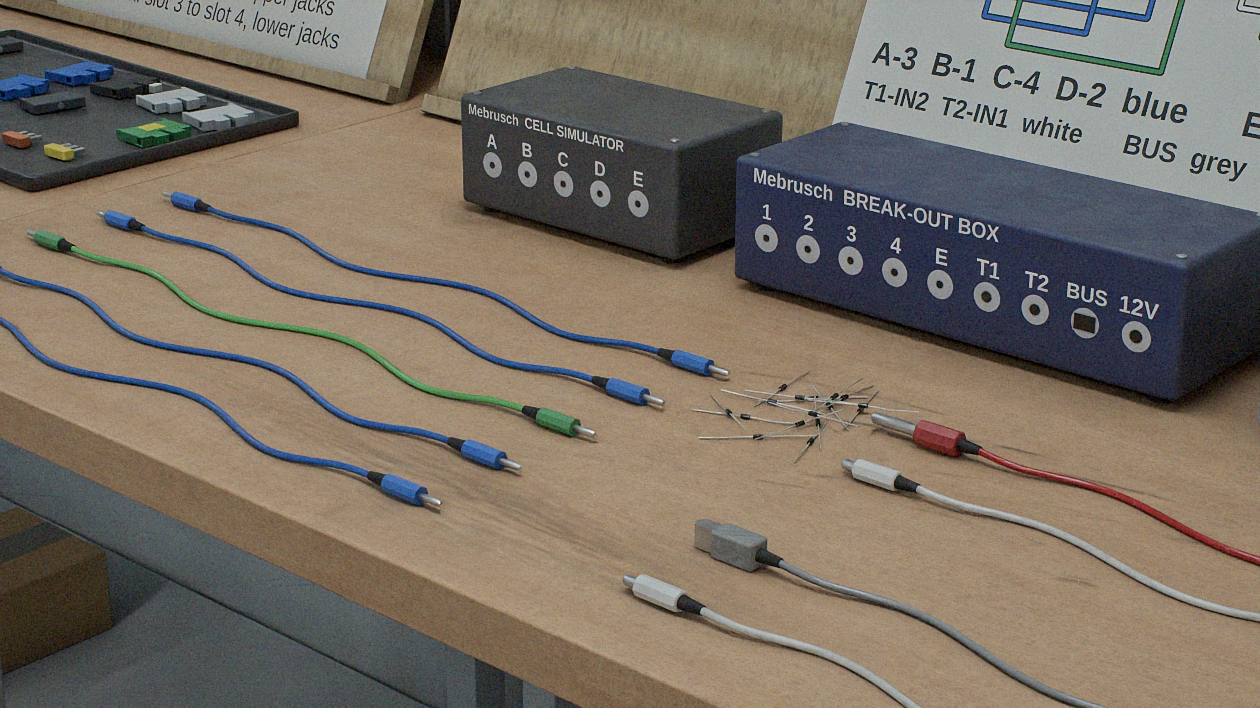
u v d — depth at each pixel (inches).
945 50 56.74
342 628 89.53
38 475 102.26
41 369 47.95
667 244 53.88
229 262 54.57
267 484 42.44
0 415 47.21
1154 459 43.57
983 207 48.00
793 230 51.09
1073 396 46.58
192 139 63.31
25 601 86.26
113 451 44.60
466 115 57.37
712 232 54.72
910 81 57.26
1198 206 48.08
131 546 98.57
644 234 54.30
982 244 47.65
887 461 43.47
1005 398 46.48
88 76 70.09
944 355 48.78
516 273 53.83
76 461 45.66
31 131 65.19
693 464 43.33
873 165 50.96
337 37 70.51
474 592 38.30
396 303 51.84
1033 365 48.23
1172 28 52.97
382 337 49.77
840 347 49.22
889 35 57.83
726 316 51.05
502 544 40.04
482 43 66.67
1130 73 53.49
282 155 63.30
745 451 43.91
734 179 54.88
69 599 87.87
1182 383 45.60
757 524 40.82
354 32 70.07
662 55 62.39
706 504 41.62
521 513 41.25
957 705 34.77
